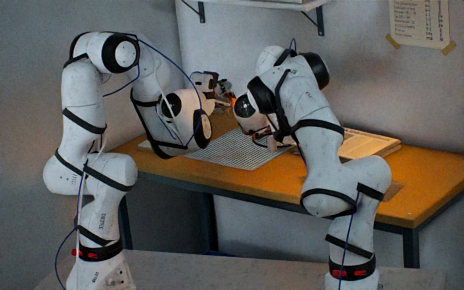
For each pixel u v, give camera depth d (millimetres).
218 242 4538
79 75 3097
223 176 3731
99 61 3120
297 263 3318
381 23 3739
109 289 3226
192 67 4309
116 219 3227
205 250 4511
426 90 3721
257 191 3625
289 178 3662
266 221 4345
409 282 3143
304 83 2962
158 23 4198
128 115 4145
